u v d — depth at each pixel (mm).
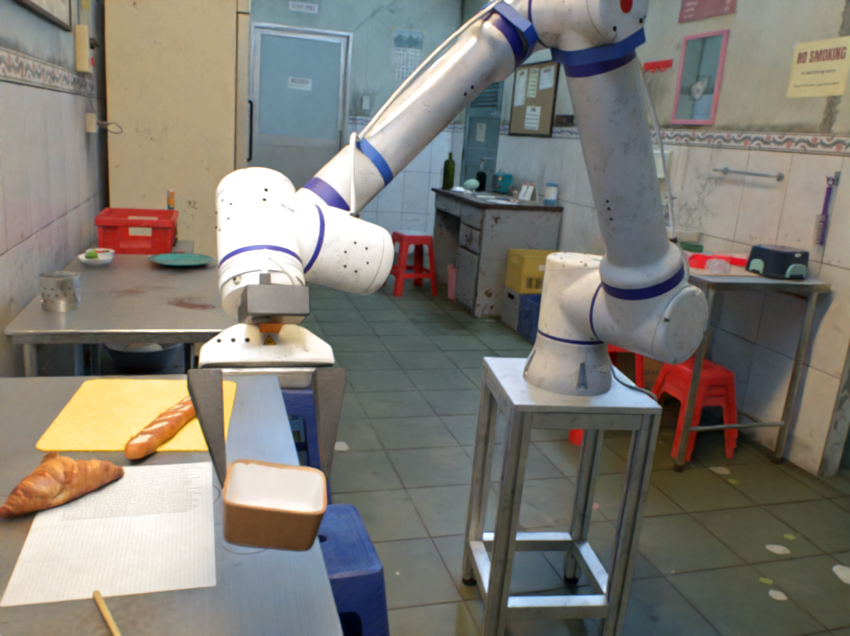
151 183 3122
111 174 3067
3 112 1652
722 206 3191
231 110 3134
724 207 3178
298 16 6153
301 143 6508
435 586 1856
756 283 2466
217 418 732
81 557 781
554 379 1526
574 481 2505
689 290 1332
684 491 2491
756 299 2989
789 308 2814
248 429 1149
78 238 2599
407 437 2762
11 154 1722
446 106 1107
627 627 1750
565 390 1519
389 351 3837
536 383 1554
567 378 1517
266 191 842
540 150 4983
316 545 845
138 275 2180
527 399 1477
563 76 4649
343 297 4976
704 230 3310
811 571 2049
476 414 3055
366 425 2844
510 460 1478
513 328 4476
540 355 1560
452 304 5024
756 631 1766
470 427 2906
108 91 2977
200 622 697
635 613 1806
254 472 745
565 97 4624
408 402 3125
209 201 3211
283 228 832
